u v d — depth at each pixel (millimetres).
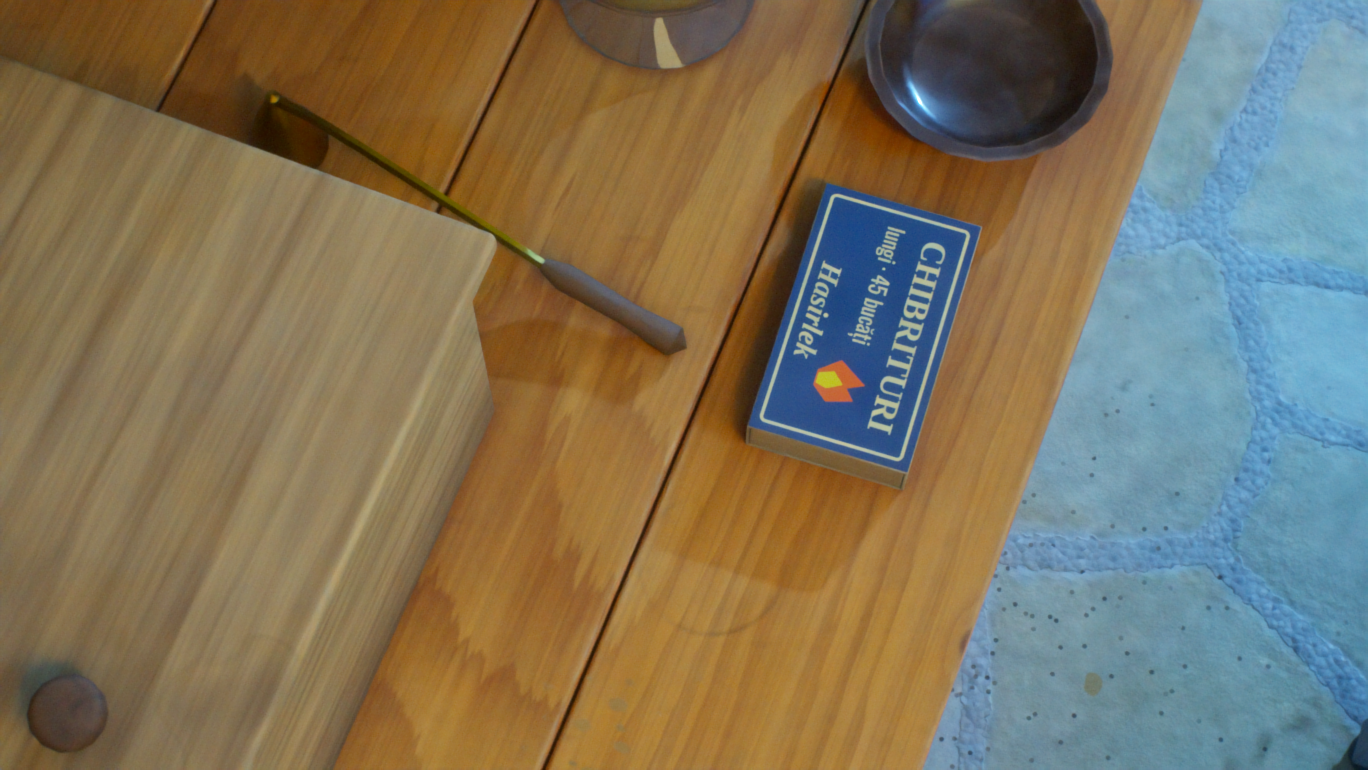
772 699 945
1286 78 1895
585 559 964
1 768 750
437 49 1042
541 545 966
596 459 979
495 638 953
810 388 966
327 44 1043
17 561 773
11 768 750
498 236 988
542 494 973
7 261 809
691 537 968
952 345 997
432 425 885
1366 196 1859
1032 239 1014
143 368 796
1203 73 1895
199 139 825
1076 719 1716
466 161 1025
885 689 947
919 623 956
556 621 955
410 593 954
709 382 992
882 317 977
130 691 759
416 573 952
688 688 946
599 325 999
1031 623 1740
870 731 941
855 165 1025
